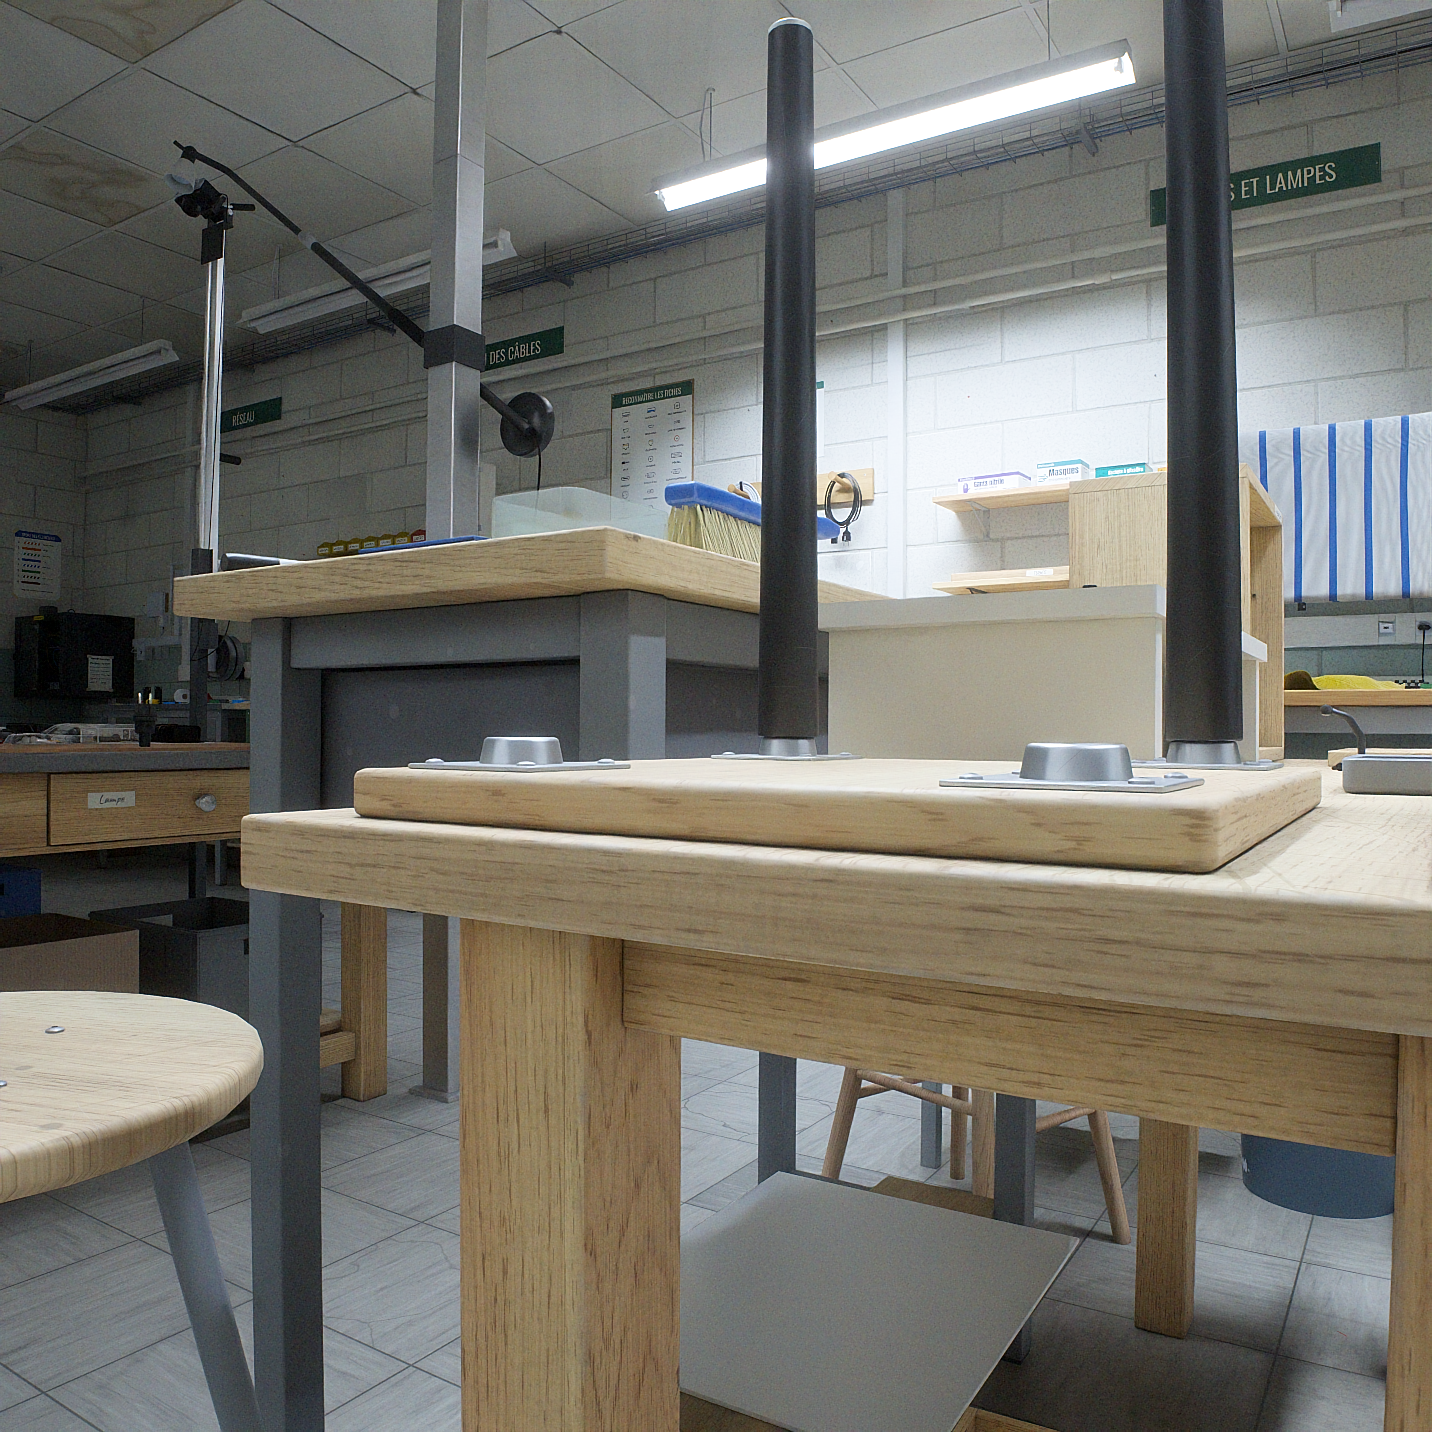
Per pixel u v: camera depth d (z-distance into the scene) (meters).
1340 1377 1.338
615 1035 0.427
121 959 2.019
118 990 2.013
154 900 5.082
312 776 0.913
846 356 4.397
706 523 0.818
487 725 0.828
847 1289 1.193
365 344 5.893
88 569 7.332
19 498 7.013
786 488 0.601
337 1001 3.250
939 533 4.187
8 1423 1.221
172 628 6.800
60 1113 0.469
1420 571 1.646
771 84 0.611
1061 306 3.948
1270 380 3.584
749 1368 1.039
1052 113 3.825
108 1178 1.929
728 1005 0.404
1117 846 0.275
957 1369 1.036
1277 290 3.573
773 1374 1.029
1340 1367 1.360
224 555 0.856
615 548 0.659
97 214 4.595
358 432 5.911
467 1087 0.442
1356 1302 1.521
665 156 4.169
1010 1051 0.349
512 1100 0.430
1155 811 0.271
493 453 5.390
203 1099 0.505
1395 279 3.390
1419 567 1.647
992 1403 1.302
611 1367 0.424
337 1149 2.097
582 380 5.029
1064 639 0.681
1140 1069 0.328
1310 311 3.521
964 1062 0.357
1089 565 1.281
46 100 3.720
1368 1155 1.786
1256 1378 1.342
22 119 3.830
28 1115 0.465
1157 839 0.270
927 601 0.706
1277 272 3.572
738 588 0.774
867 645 0.750
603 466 5.034
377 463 5.827
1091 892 0.259
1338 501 1.707
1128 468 3.654
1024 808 0.288
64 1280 1.559
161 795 2.007
